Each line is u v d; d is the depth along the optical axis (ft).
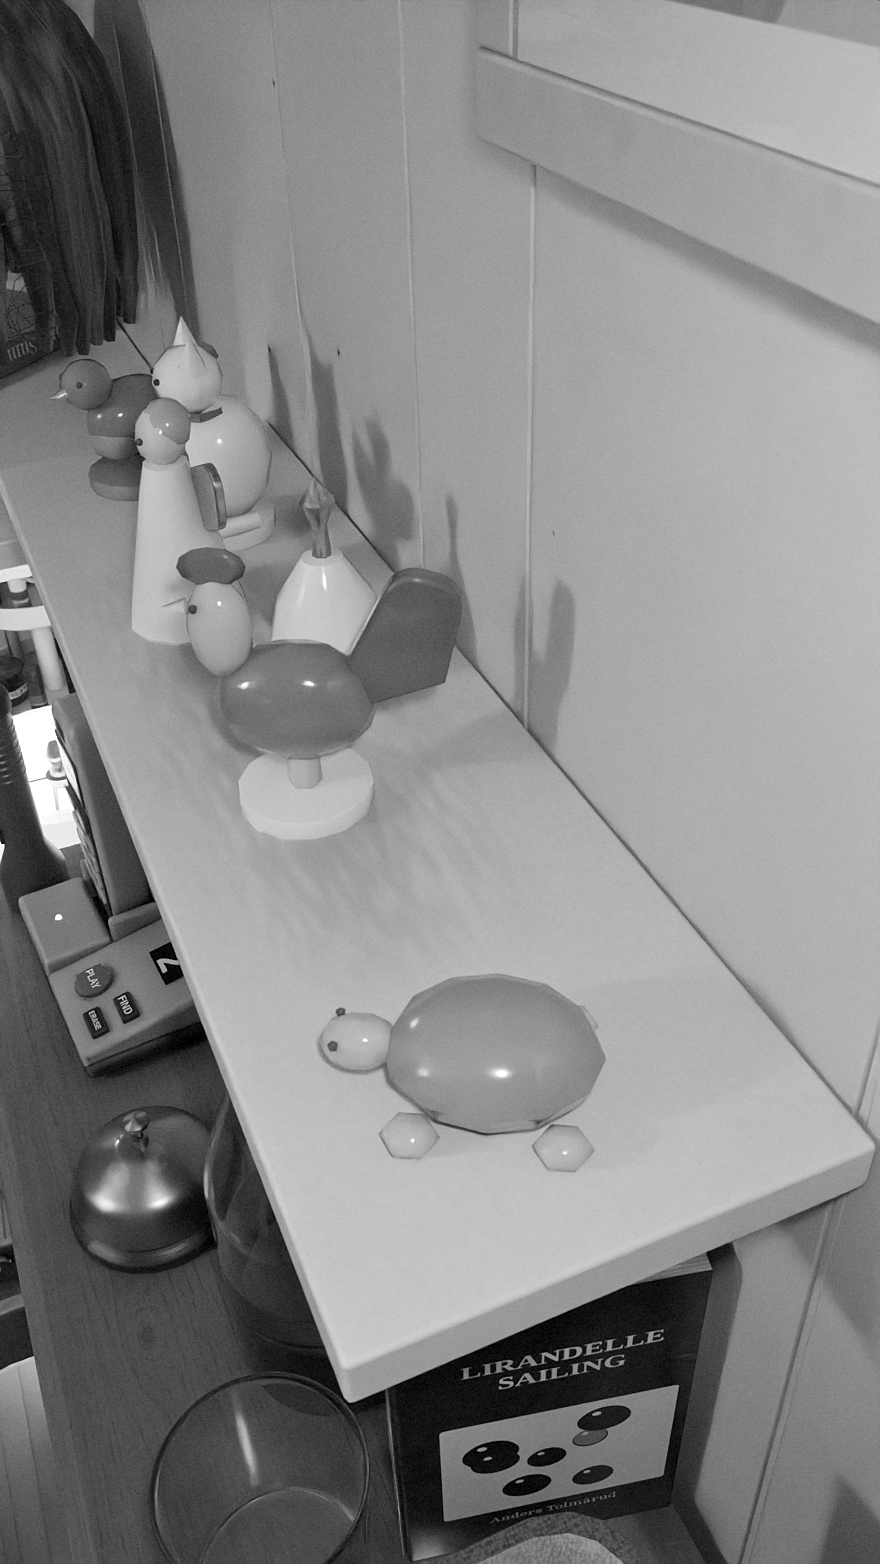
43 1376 1.991
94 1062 2.377
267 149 1.995
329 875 1.413
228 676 1.410
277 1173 1.119
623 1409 1.598
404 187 1.543
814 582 1.006
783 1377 1.442
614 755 1.420
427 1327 1.006
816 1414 1.388
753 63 0.808
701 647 1.189
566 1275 1.039
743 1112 1.155
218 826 1.490
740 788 1.191
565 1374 1.518
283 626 1.642
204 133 2.307
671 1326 1.495
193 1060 2.451
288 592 1.631
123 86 2.830
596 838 1.454
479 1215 1.081
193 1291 2.078
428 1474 1.608
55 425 3.100
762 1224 1.121
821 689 1.035
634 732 1.361
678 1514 1.897
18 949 2.697
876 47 0.712
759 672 1.111
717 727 1.200
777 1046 1.213
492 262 1.378
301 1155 1.133
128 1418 1.921
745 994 1.265
